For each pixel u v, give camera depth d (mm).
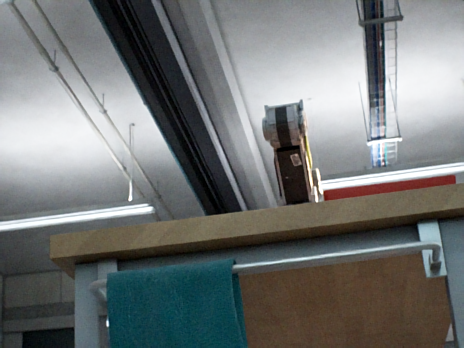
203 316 1080
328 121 6678
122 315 1099
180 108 5601
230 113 5848
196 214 8247
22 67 5660
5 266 9297
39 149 6779
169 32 4764
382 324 1728
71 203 7811
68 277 9429
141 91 5332
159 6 4561
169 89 5331
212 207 7117
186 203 7984
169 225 1225
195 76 5361
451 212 1171
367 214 1180
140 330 1087
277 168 1600
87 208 6160
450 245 1169
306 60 5838
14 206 7790
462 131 6986
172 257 1246
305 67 5921
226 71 5491
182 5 4685
